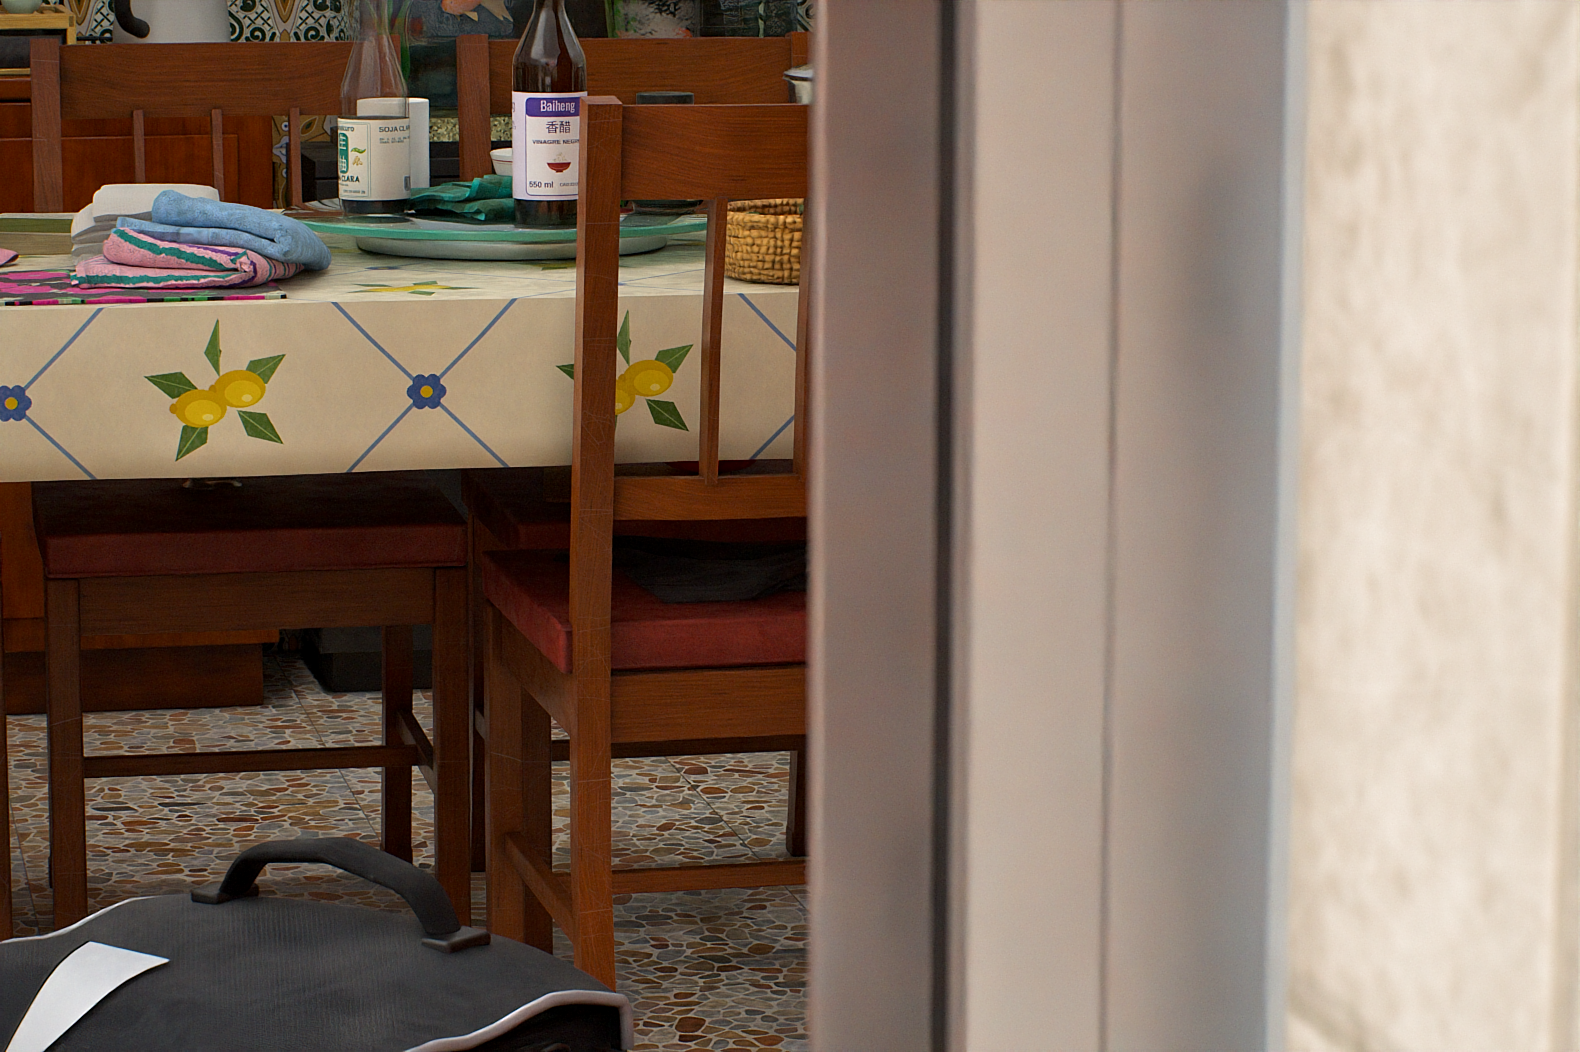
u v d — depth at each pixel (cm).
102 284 388.0
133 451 379.3
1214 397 45.2
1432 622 39.6
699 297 389.0
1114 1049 46.0
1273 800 46.0
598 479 382.6
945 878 51.1
